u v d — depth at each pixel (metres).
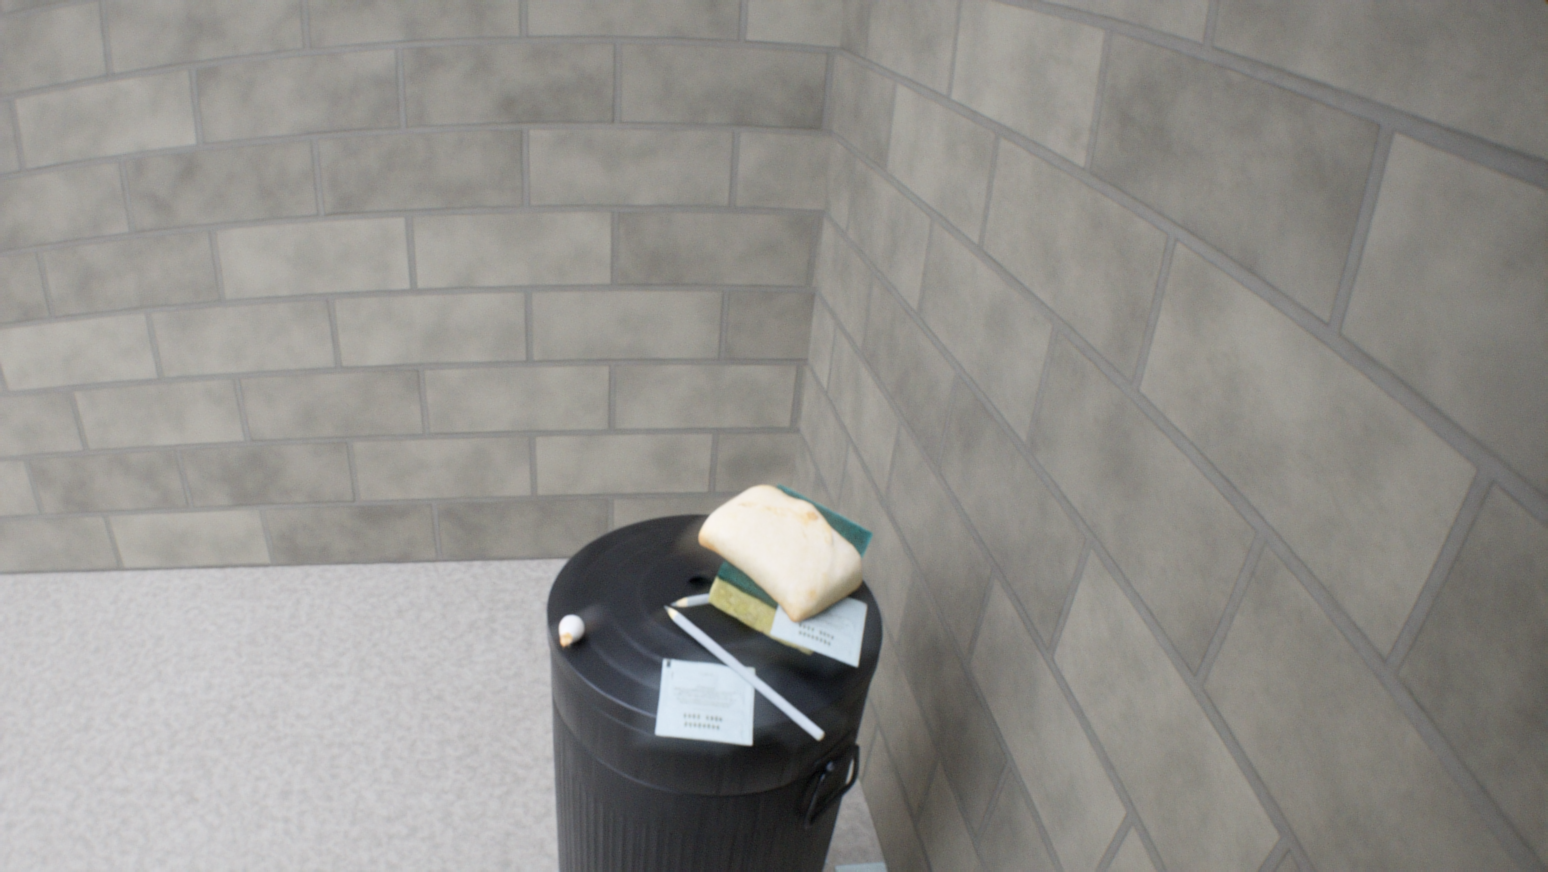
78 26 1.221
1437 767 0.385
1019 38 0.806
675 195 1.495
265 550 1.826
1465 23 0.323
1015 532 0.918
